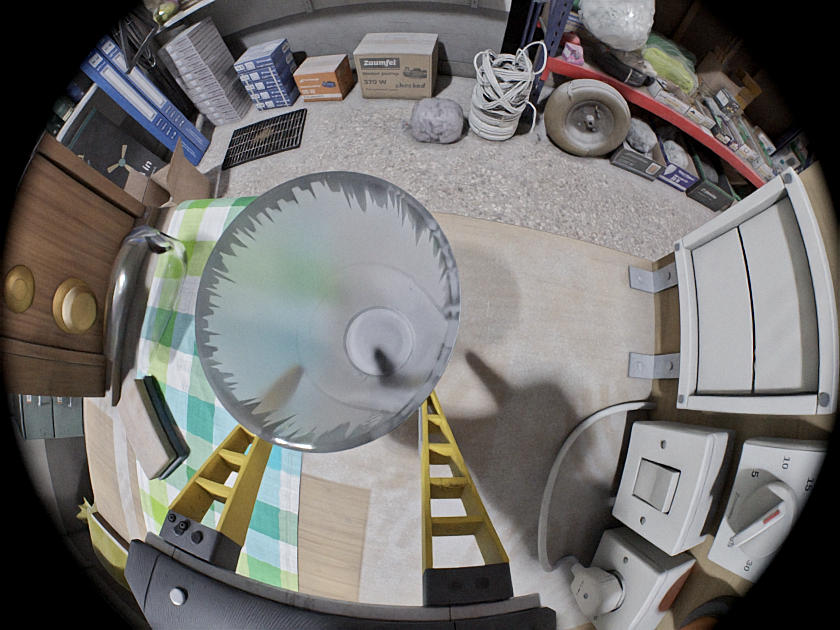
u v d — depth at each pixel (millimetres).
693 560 85
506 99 832
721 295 128
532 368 219
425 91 1128
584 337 223
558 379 217
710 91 665
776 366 73
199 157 1149
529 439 209
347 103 1198
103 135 598
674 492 116
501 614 51
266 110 1217
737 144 657
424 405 125
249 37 883
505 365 220
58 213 107
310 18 845
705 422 136
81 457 682
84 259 162
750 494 61
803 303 54
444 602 52
